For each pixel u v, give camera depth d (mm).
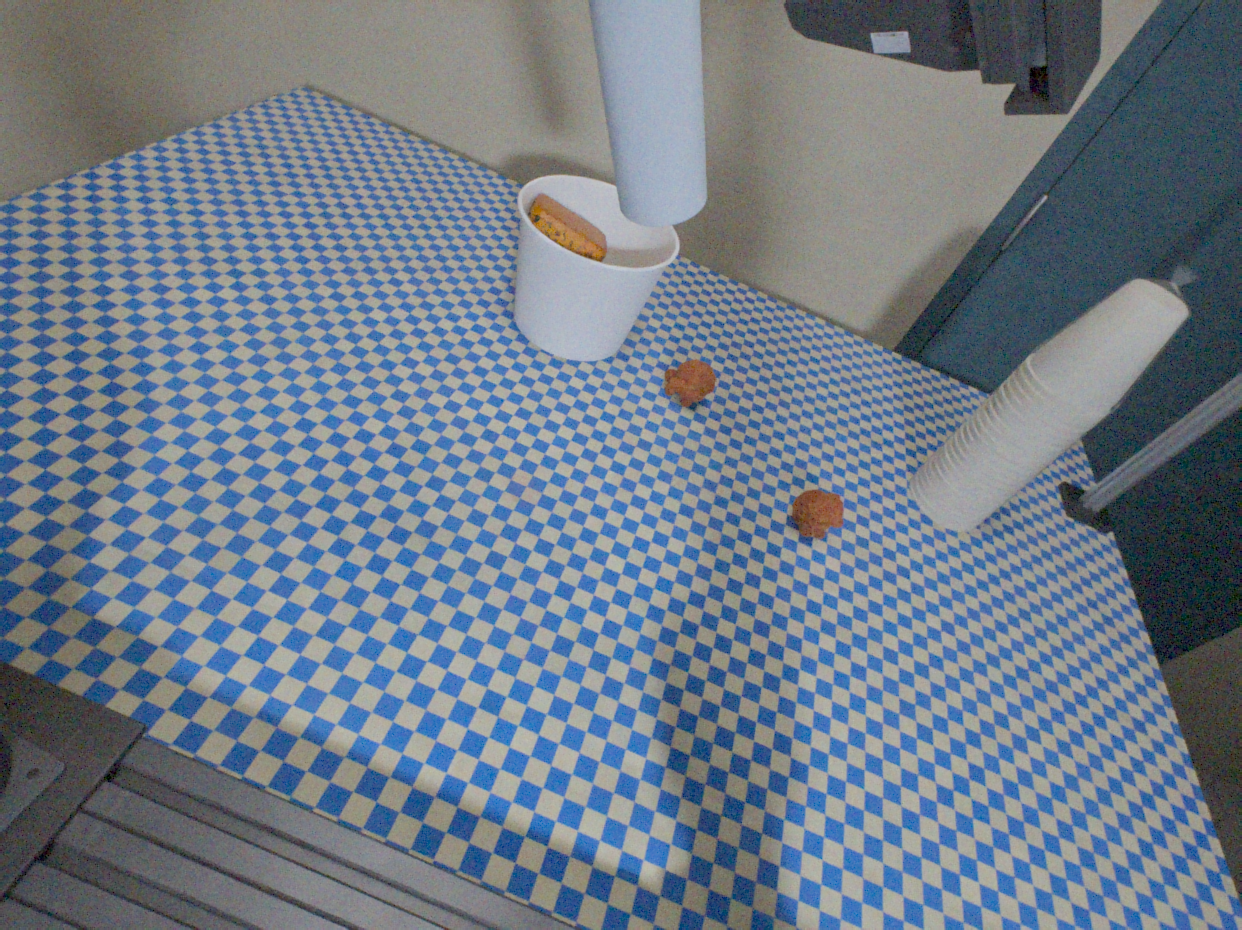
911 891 478
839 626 619
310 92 986
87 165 1061
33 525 462
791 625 603
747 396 814
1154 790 604
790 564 652
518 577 551
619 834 444
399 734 444
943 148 958
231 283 675
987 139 937
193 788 358
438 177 936
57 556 453
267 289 685
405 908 357
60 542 460
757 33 920
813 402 848
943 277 1081
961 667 631
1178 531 1298
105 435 523
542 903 406
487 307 775
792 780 506
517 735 467
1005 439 675
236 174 798
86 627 430
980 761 568
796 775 510
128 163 751
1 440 495
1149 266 996
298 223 772
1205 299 1007
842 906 457
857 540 704
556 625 532
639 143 320
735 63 951
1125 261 999
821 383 883
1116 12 815
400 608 502
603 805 453
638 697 513
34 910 309
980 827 527
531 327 743
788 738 528
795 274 1139
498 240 876
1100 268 1015
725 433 755
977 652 650
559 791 451
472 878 403
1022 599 721
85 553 460
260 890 338
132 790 350
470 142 1125
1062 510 857
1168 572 1371
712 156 1044
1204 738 1697
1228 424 1129
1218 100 847
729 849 459
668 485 673
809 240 1094
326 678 453
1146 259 991
